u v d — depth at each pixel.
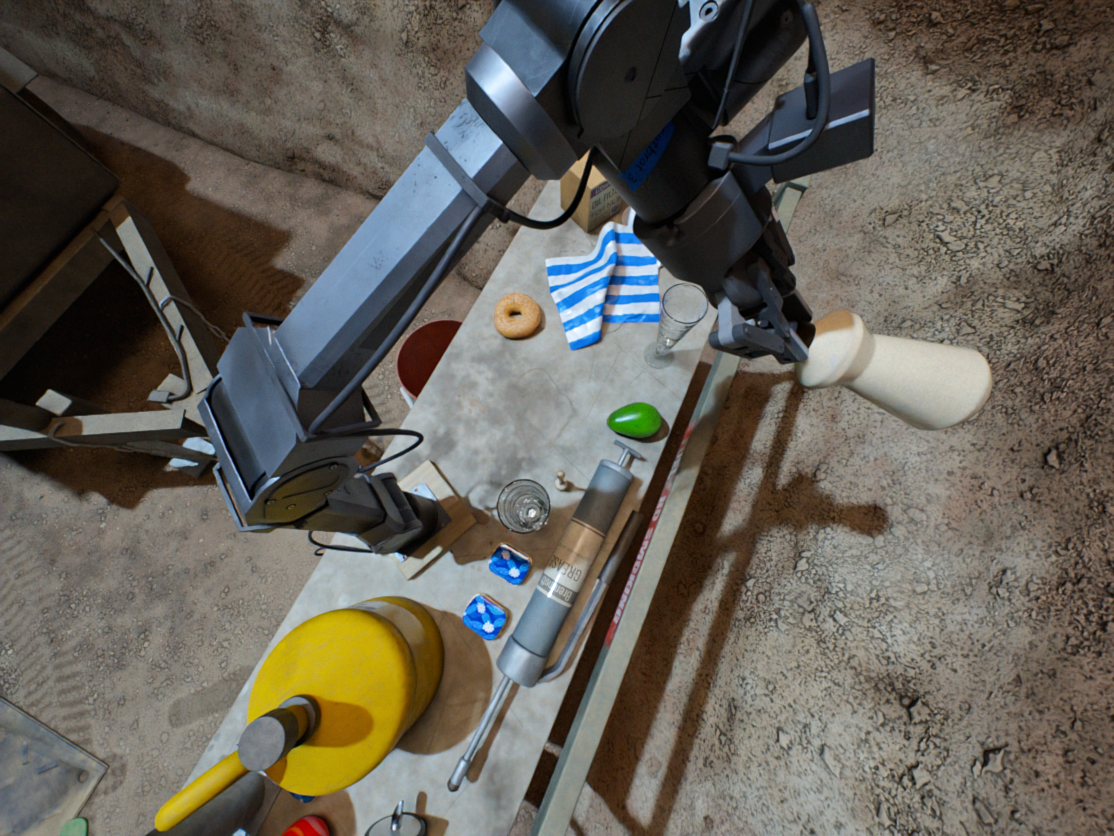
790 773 0.783
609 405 0.710
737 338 0.267
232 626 1.350
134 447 1.172
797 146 0.194
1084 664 0.560
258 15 1.568
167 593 1.380
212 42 1.684
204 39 1.685
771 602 0.988
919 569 0.821
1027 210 0.970
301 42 1.599
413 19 1.401
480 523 0.650
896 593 0.820
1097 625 0.568
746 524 1.181
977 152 1.068
